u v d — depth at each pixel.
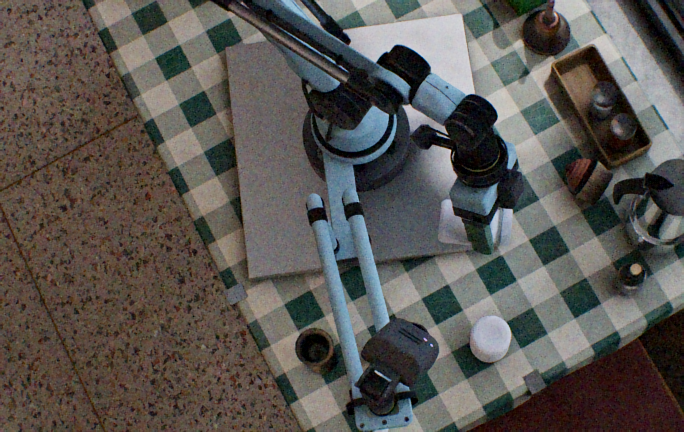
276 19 1.498
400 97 1.468
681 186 1.661
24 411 2.612
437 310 1.836
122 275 2.673
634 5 2.198
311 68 1.616
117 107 2.773
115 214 2.709
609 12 2.198
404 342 1.294
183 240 2.682
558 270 1.837
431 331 1.828
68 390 2.617
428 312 1.836
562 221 1.856
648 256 1.832
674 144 1.873
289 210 1.872
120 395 2.606
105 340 2.639
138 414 2.593
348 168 1.789
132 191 2.720
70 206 2.722
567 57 1.888
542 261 1.842
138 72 1.969
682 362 2.534
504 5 1.951
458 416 1.794
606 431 2.060
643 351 2.108
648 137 1.846
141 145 2.746
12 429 2.604
